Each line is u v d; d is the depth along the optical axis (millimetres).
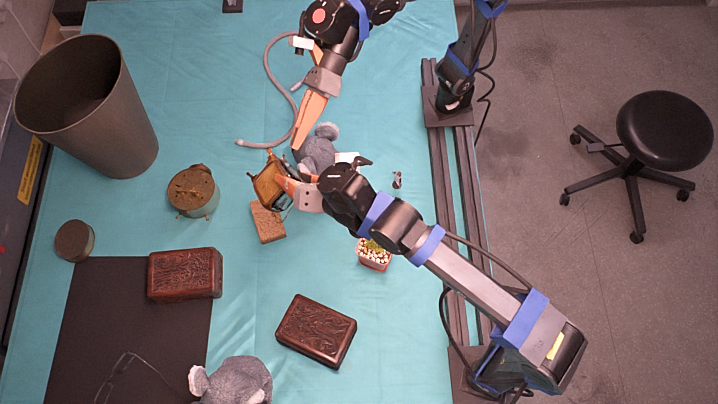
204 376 985
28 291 1242
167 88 1473
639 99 1918
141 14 1585
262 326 1199
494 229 2189
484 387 948
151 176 1361
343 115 1426
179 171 1365
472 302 708
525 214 2214
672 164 1822
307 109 907
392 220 699
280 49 1521
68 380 1155
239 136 1405
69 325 1204
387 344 1178
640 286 2081
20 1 2132
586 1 2680
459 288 701
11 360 1178
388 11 881
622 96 2445
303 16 883
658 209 2212
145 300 1225
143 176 1361
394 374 1152
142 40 1544
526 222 2199
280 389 1143
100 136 1152
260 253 1270
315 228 1294
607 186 2260
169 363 1166
